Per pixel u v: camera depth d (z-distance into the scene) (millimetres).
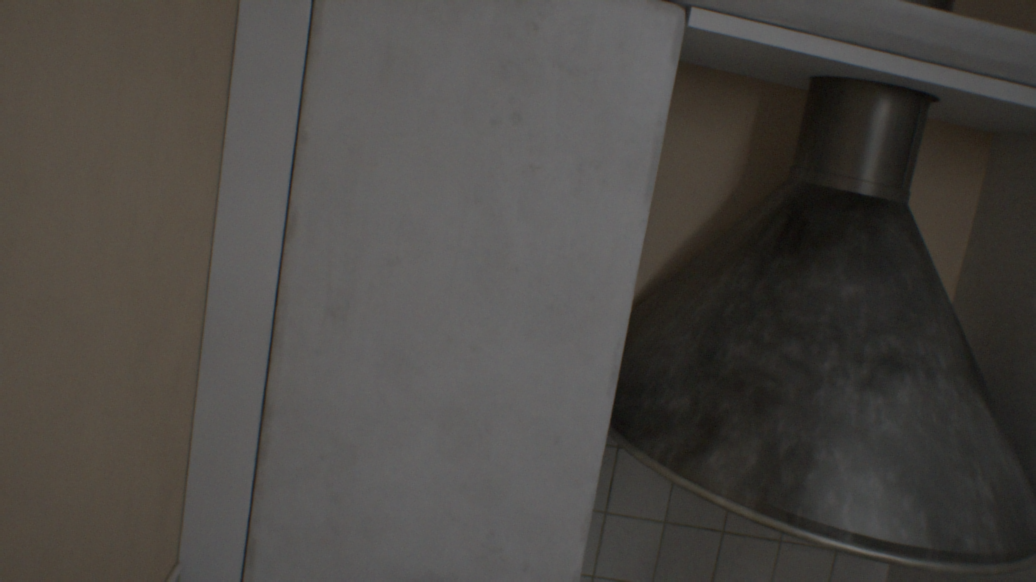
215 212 860
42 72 459
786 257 979
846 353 898
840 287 937
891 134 985
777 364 908
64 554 595
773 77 1146
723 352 947
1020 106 928
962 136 1237
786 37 874
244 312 877
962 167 1246
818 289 941
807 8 845
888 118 981
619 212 887
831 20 853
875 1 834
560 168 874
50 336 519
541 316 899
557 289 896
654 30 858
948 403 895
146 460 753
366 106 846
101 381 615
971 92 904
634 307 1239
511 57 850
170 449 826
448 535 933
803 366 898
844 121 998
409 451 913
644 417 959
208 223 839
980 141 1241
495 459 923
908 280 952
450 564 939
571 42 853
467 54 846
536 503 936
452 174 865
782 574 1327
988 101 942
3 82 421
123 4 552
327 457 906
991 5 1207
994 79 901
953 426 884
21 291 473
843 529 812
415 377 899
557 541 946
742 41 892
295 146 864
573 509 941
